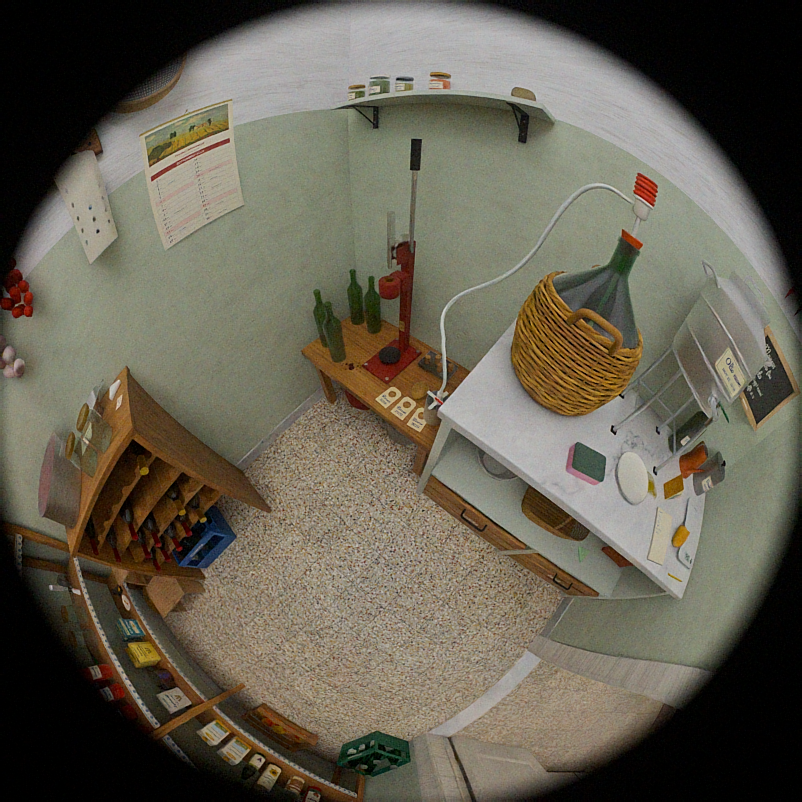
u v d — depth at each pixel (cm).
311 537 113.1
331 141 53.5
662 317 37.9
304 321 109.6
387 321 127.7
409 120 41.3
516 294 71.5
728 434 24.7
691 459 38.0
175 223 37.2
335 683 68.9
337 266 103.6
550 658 57.2
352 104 33.1
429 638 87.2
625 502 40.6
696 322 20.6
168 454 51.8
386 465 134.7
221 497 119.2
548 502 82.9
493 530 90.3
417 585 102.6
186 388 75.6
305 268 91.1
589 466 42.6
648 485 41.9
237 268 67.4
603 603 61.5
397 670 76.4
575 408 44.2
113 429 35.6
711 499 30.5
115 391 41.2
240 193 47.9
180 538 70.9
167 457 51.1
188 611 76.0
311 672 71.5
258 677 61.6
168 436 59.5
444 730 45.0
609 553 66.7
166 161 16.6
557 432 50.3
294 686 63.2
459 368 111.8
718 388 16.9
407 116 40.0
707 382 19.8
